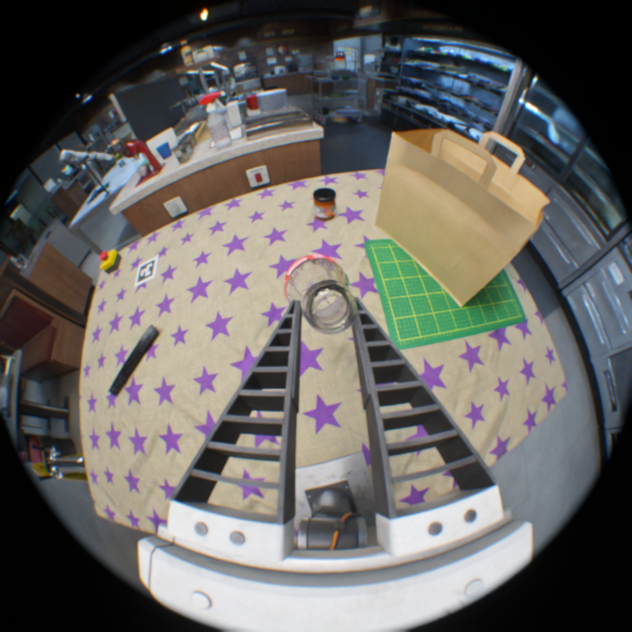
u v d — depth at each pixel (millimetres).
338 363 405
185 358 427
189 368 416
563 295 1099
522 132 931
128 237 1890
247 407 80
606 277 572
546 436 763
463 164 368
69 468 348
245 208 625
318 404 375
